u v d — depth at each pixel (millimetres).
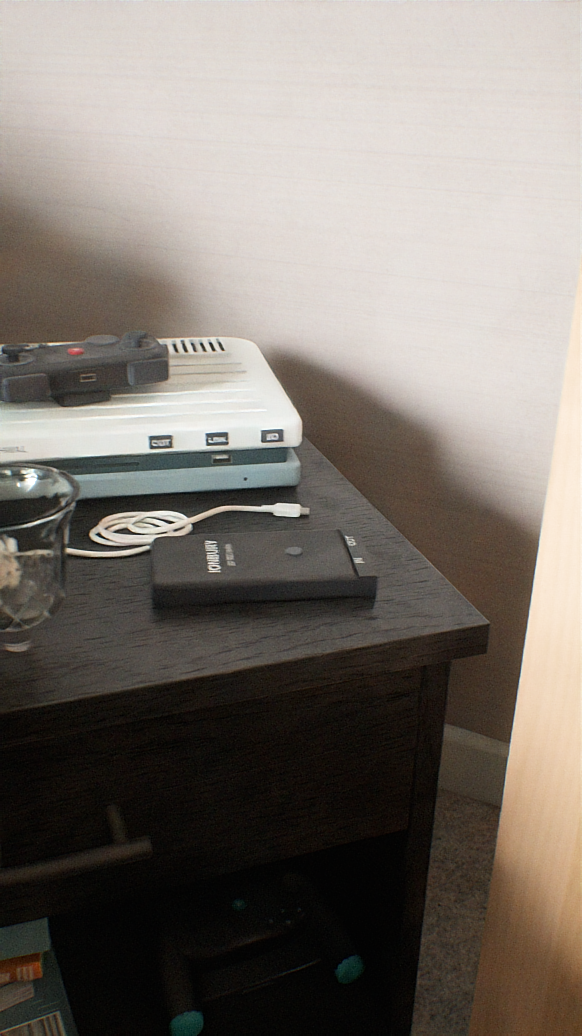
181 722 573
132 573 640
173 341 903
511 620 1017
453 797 1112
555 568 498
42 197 1065
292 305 986
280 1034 768
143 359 741
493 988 626
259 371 834
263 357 876
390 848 717
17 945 753
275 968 809
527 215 855
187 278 1026
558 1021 543
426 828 682
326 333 982
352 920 821
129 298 1067
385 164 891
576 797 499
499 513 976
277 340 1009
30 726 516
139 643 567
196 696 544
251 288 998
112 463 731
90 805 576
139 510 725
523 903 571
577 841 503
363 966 790
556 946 536
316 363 1000
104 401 747
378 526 709
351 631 583
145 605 605
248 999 796
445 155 866
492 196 862
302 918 813
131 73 964
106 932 853
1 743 514
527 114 824
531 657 533
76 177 1037
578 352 458
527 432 931
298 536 655
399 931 722
